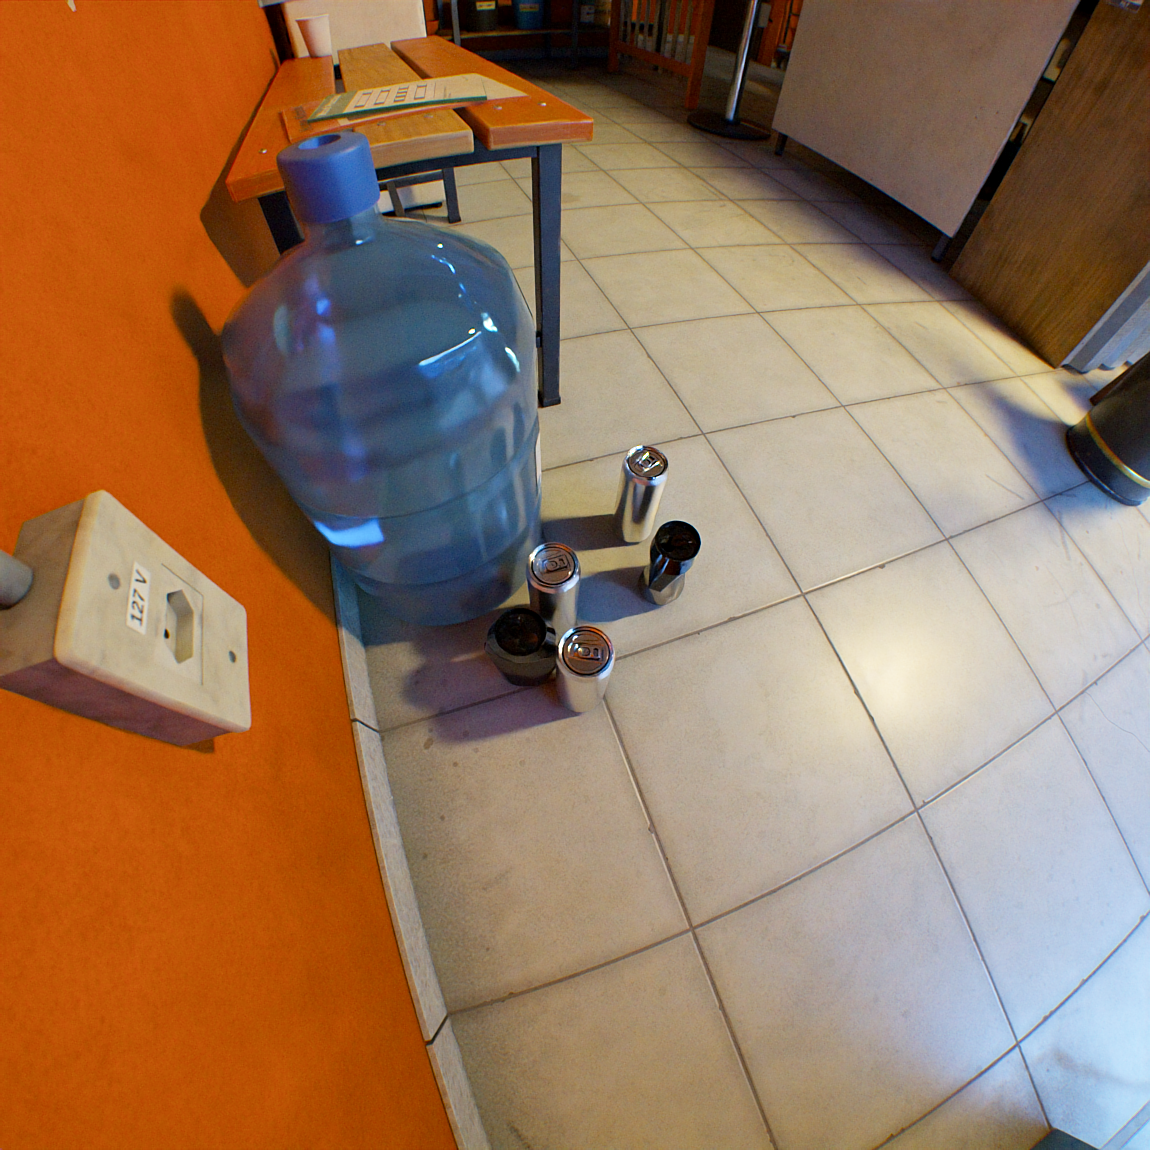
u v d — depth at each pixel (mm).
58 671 127
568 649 458
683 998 421
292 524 476
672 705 575
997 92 811
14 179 142
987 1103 340
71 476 178
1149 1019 353
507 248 1101
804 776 533
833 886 472
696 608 637
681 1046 397
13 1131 66
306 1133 169
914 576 669
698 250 1124
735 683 589
